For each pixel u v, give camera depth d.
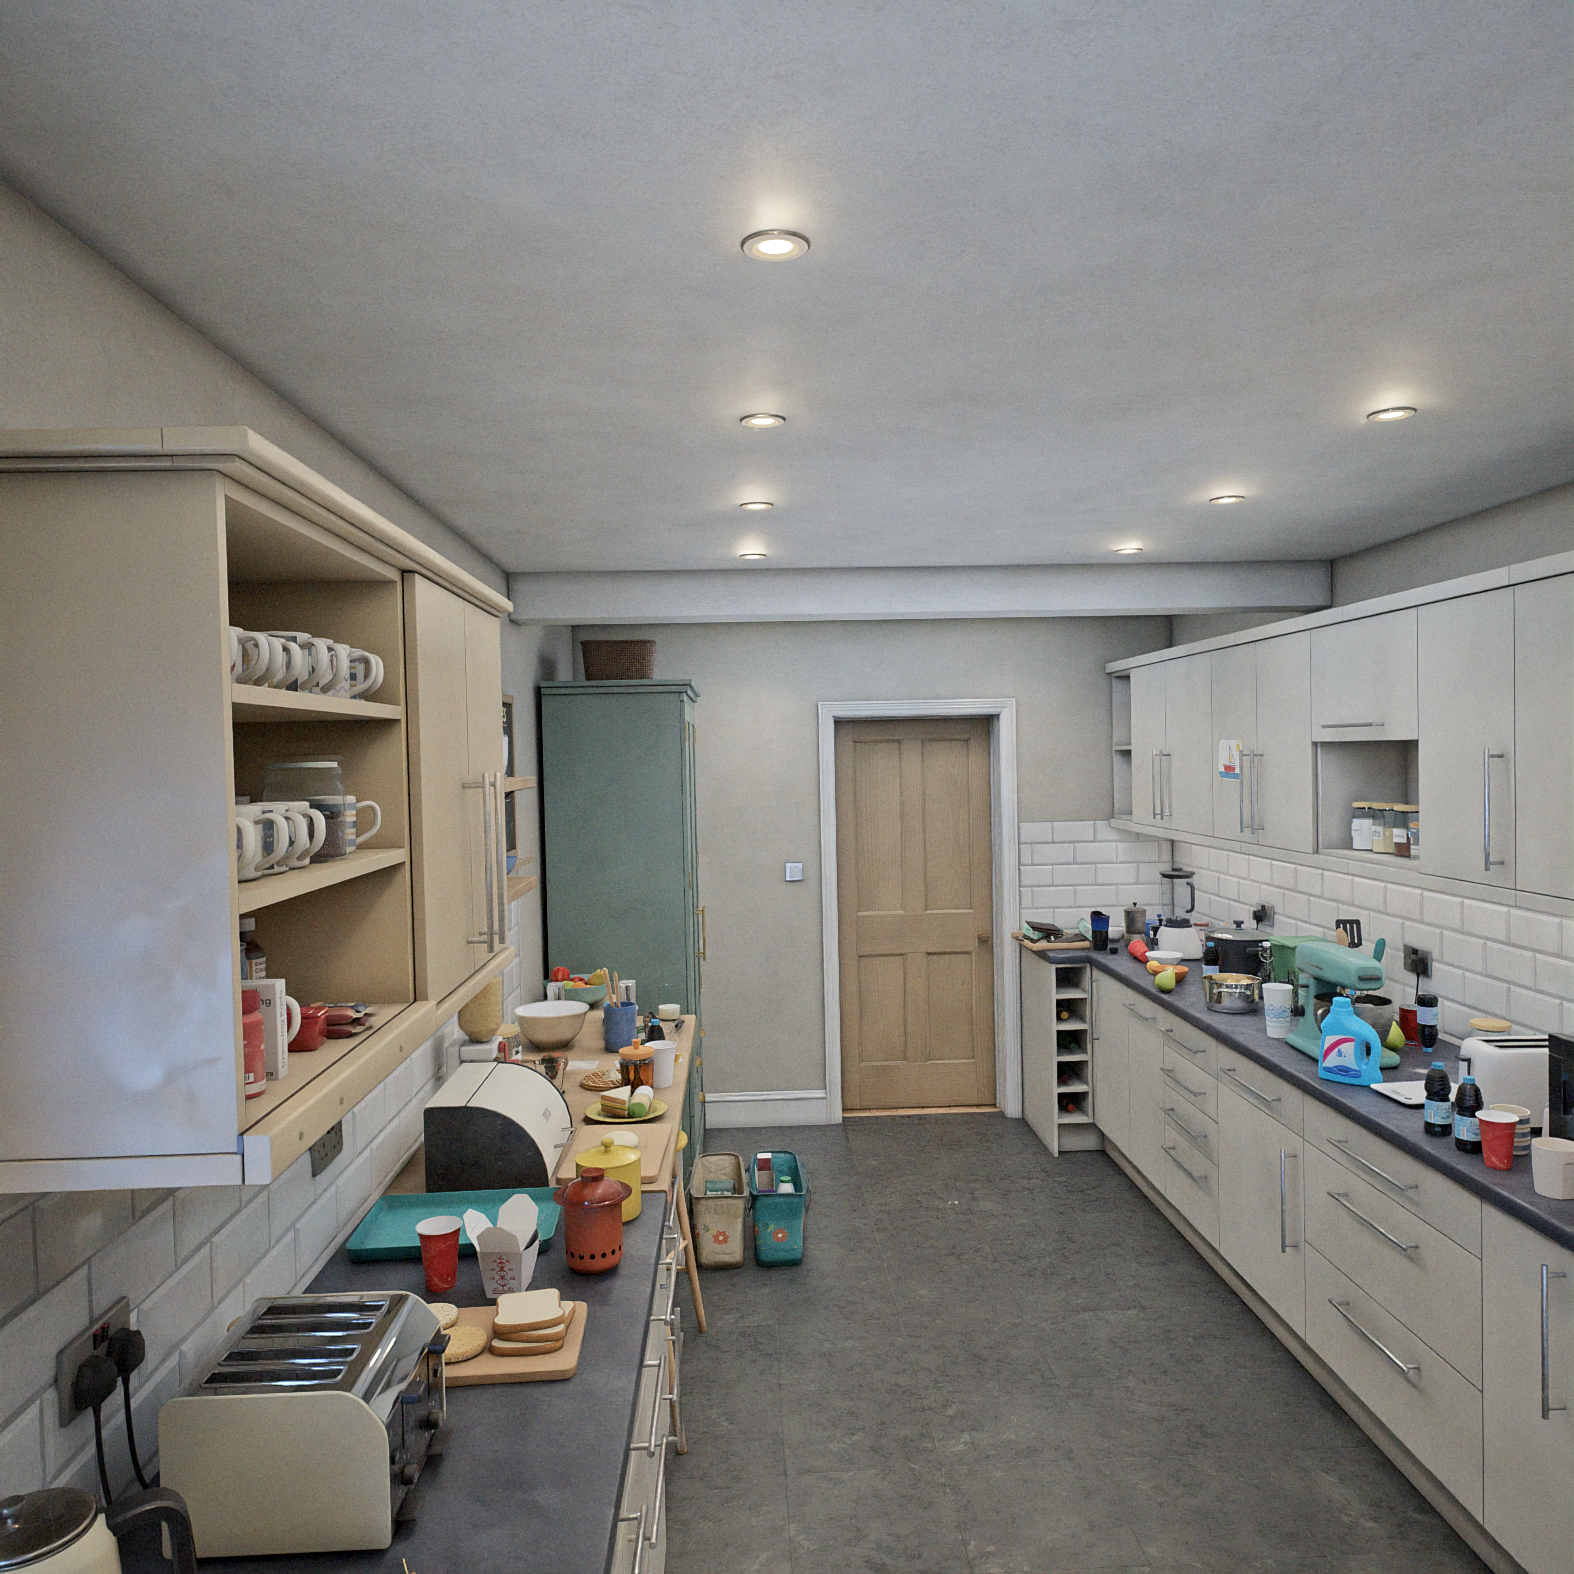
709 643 5.812
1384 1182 2.911
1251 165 1.340
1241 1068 3.735
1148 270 1.631
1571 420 2.456
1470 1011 3.530
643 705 4.702
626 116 1.209
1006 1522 2.829
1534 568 2.712
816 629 5.832
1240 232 1.516
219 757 1.103
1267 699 4.120
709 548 3.761
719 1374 3.532
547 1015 3.920
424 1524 1.445
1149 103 1.206
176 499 1.095
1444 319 1.847
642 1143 2.790
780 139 1.261
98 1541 1.089
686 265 1.581
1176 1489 2.940
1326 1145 3.198
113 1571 1.100
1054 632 5.882
